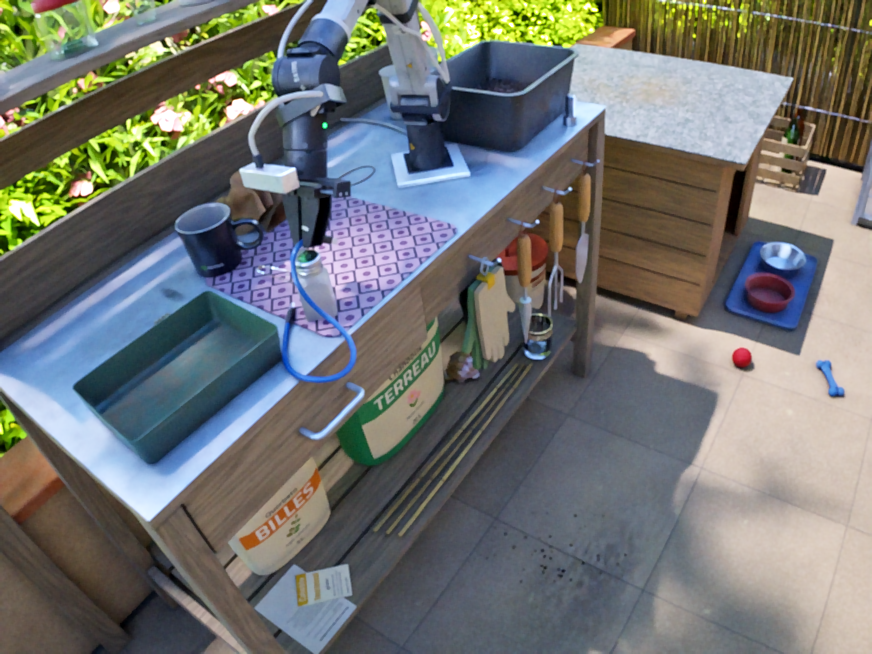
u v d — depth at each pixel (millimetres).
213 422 788
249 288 996
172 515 713
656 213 1892
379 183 1222
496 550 1532
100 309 1003
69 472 1123
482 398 1648
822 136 2772
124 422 796
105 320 978
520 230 1211
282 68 771
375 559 1327
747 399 1804
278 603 1264
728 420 1755
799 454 1636
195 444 762
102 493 1205
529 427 1815
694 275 1942
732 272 2257
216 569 805
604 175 1918
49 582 1172
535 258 2066
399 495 1446
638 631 1337
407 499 1436
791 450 1650
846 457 1606
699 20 2789
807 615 1303
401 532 1361
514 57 1429
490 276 1147
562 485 1656
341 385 925
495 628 1382
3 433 1489
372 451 1477
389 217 1116
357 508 1429
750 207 2576
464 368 1694
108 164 1638
